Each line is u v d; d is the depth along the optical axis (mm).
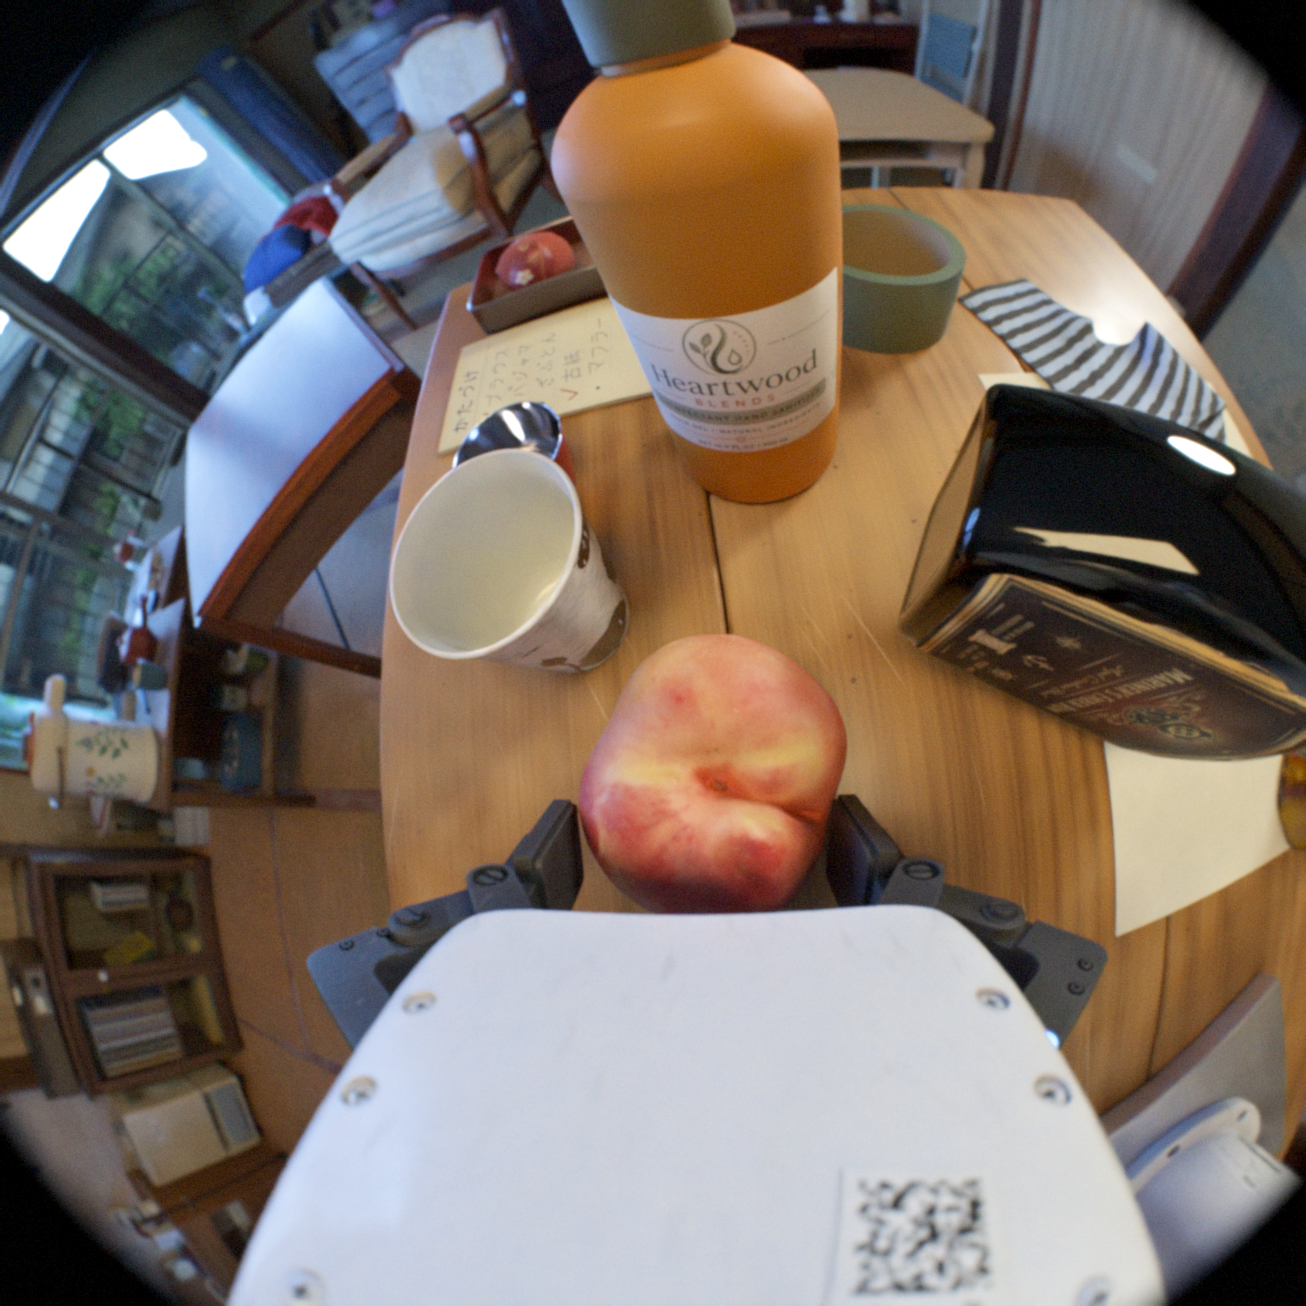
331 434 560
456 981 58
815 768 126
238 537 559
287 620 1271
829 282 115
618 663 219
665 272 104
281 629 736
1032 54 424
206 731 1004
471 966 62
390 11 884
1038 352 203
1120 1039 118
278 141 1288
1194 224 380
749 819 122
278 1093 901
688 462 214
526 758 219
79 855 710
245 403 694
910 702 186
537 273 274
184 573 1103
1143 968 126
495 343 295
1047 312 206
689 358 136
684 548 225
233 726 951
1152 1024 114
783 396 151
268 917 1049
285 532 608
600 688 219
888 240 214
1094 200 622
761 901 119
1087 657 97
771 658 140
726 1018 51
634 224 90
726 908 119
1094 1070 117
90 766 511
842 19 749
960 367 215
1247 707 66
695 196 80
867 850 107
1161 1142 73
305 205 1181
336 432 557
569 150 77
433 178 814
